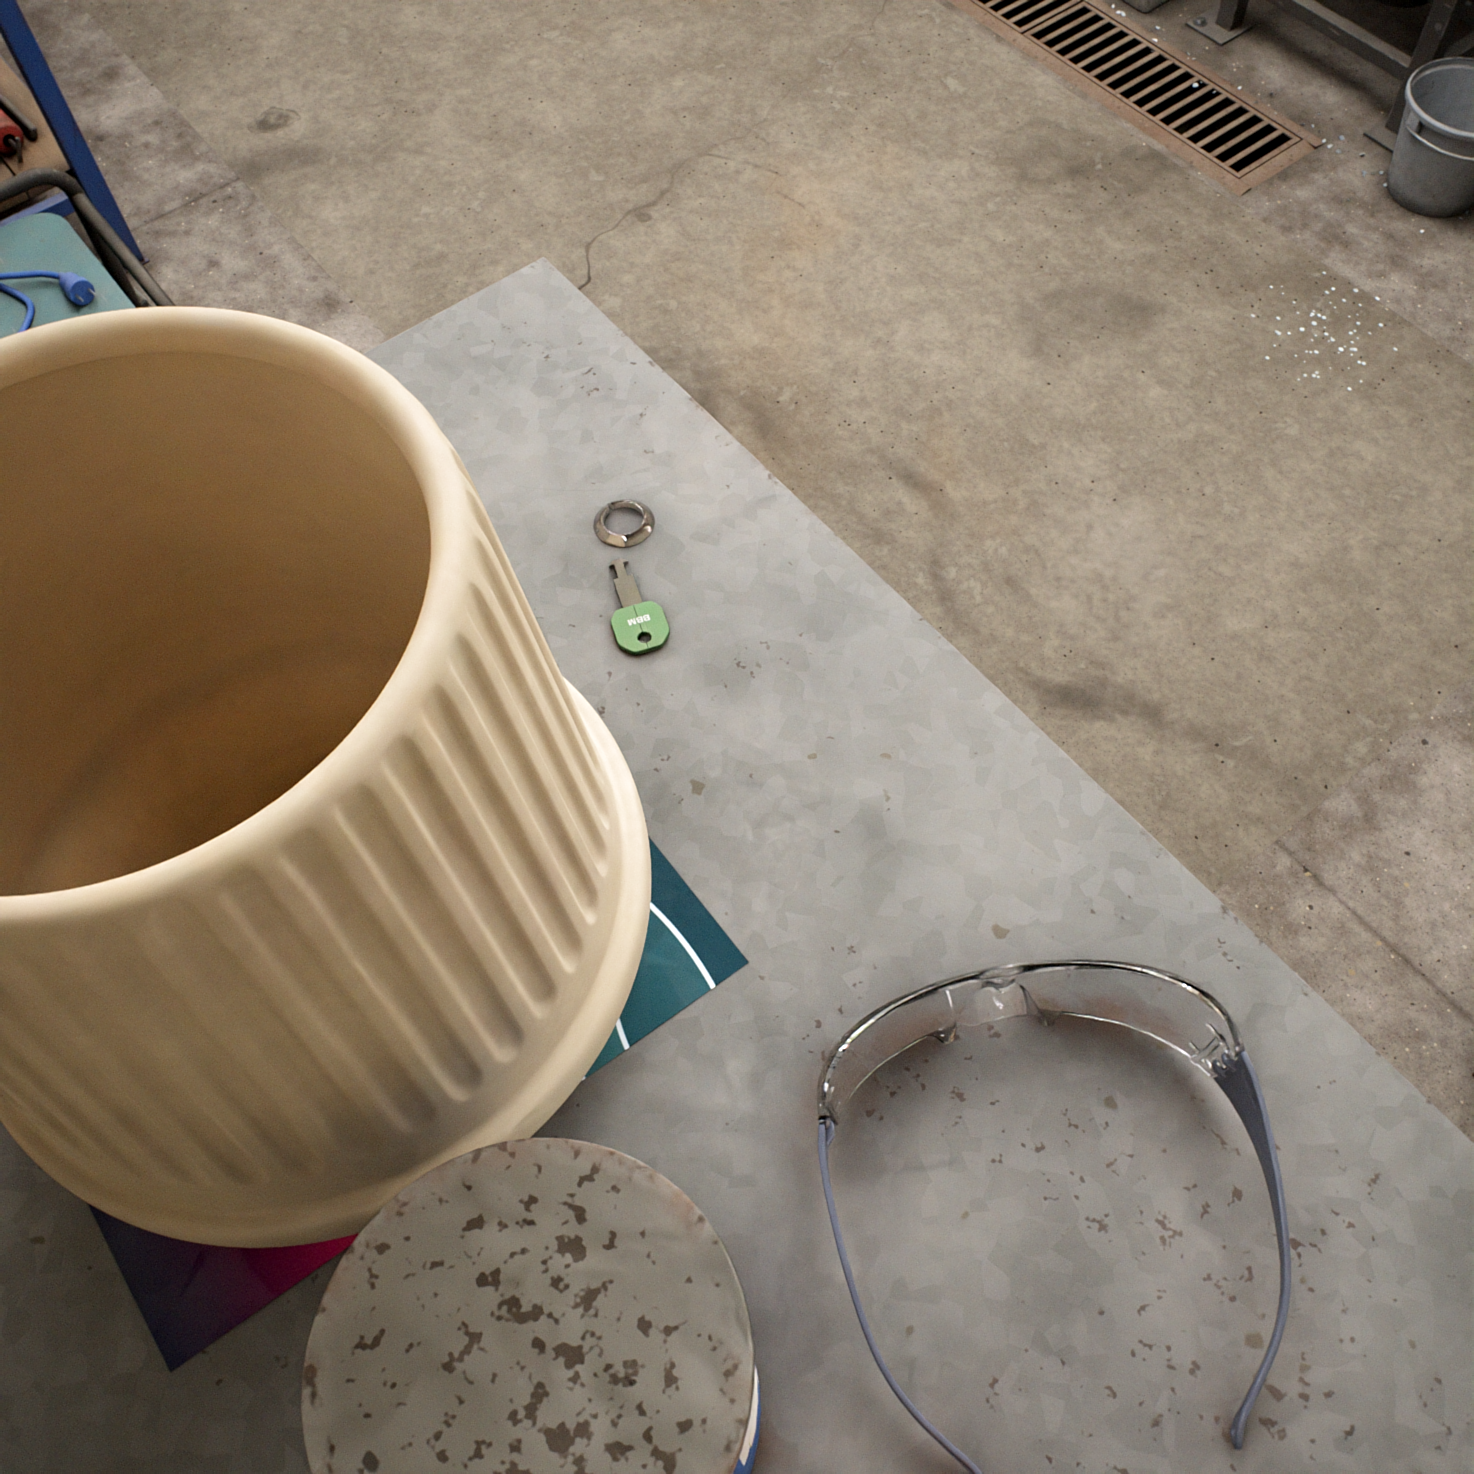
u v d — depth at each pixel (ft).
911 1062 1.685
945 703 1.935
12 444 1.337
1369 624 7.002
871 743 1.907
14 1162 1.658
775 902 1.795
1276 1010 1.702
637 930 1.579
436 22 9.760
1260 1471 1.455
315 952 1.107
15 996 1.058
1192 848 6.421
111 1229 1.614
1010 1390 1.502
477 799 1.194
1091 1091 1.660
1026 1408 1.493
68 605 1.537
